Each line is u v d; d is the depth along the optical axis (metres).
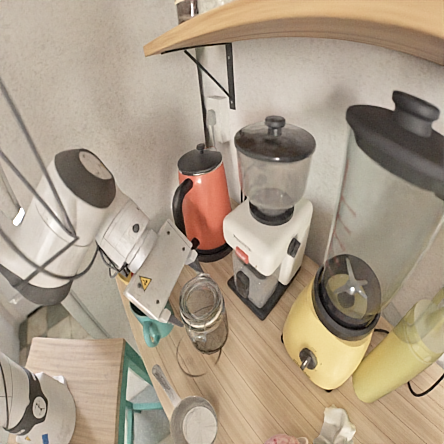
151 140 0.547
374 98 0.253
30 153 0.328
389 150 0.109
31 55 0.252
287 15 0.126
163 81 0.499
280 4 0.126
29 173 0.339
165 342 0.391
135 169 0.546
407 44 0.111
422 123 0.107
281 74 0.390
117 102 0.440
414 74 0.180
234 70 0.498
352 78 0.271
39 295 0.166
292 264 0.389
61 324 1.324
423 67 0.164
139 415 0.912
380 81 0.232
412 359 0.150
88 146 0.429
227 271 0.510
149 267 0.304
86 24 0.310
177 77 0.521
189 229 0.514
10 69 0.228
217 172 0.450
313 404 0.273
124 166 0.519
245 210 0.363
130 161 0.526
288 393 0.297
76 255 0.195
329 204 0.418
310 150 0.247
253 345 0.372
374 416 0.223
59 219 0.161
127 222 0.276
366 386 0.232
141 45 0.418
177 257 0.343
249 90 0.487
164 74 0.493
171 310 0.402
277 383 0.313
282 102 0.420
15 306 1.154
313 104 0.359
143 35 0.410
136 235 0.280
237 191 0.724
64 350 0.396
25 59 0.245
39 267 0.122
